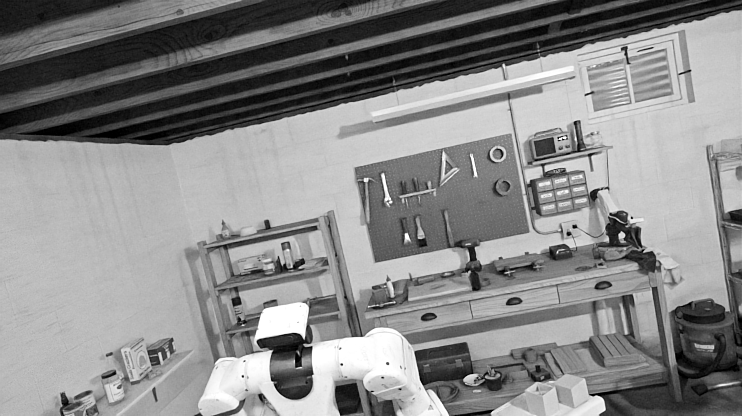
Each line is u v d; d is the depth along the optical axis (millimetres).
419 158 3347
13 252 2059
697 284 3288
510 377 3009
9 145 2149
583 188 3124
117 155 2882
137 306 2780
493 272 3137
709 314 2948
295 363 1274
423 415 1318
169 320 3056
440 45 2394
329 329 3558
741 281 3082
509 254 3374
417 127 3323
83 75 1733
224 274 3577
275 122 3405
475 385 3113
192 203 3532
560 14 2328
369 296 3501
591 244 3299
